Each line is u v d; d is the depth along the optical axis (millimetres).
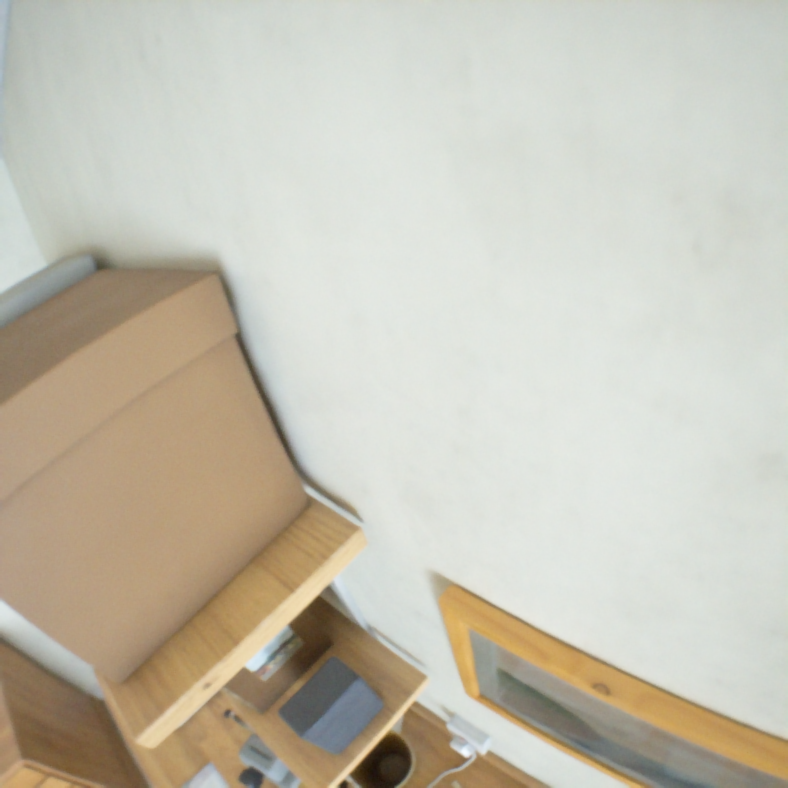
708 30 55
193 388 236
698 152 74
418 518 276
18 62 341
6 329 302
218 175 198
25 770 782
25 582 171
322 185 158
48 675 1374
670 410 119
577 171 97
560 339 132
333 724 419
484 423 180
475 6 82
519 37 82
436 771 807
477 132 107
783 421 94
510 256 126
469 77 97
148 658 247
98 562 207
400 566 356
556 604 228
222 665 243
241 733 925
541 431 161
